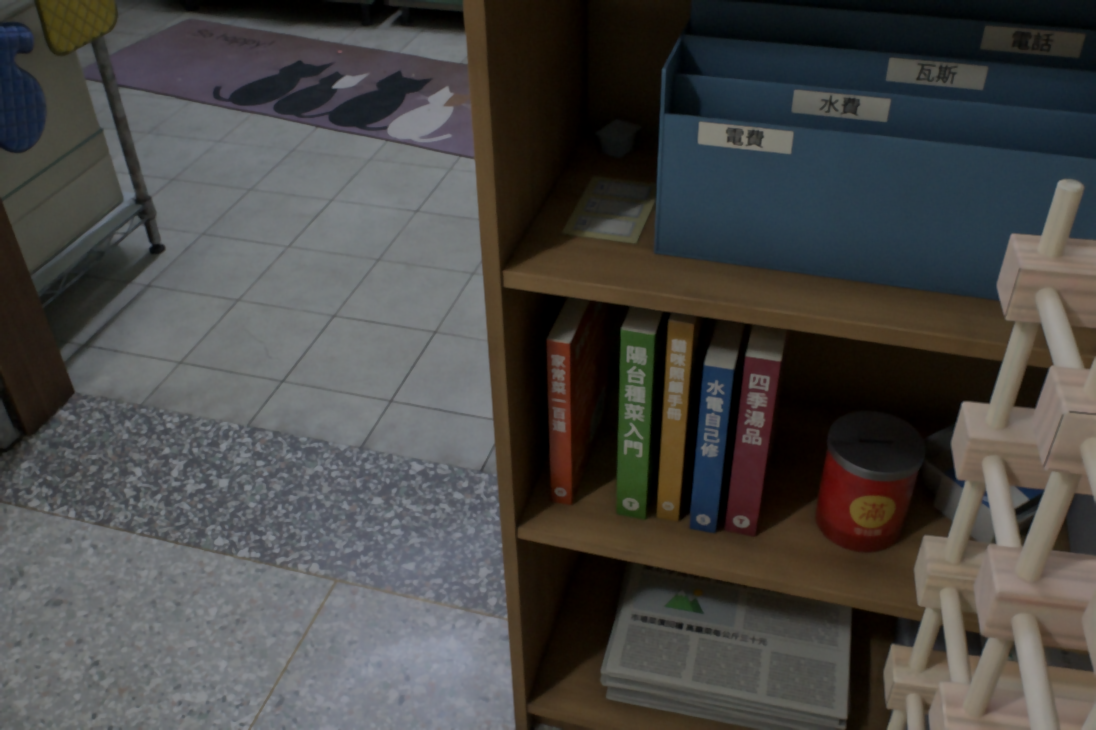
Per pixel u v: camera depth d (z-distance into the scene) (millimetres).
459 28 3154
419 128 2591
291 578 1453
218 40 3111
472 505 1558
